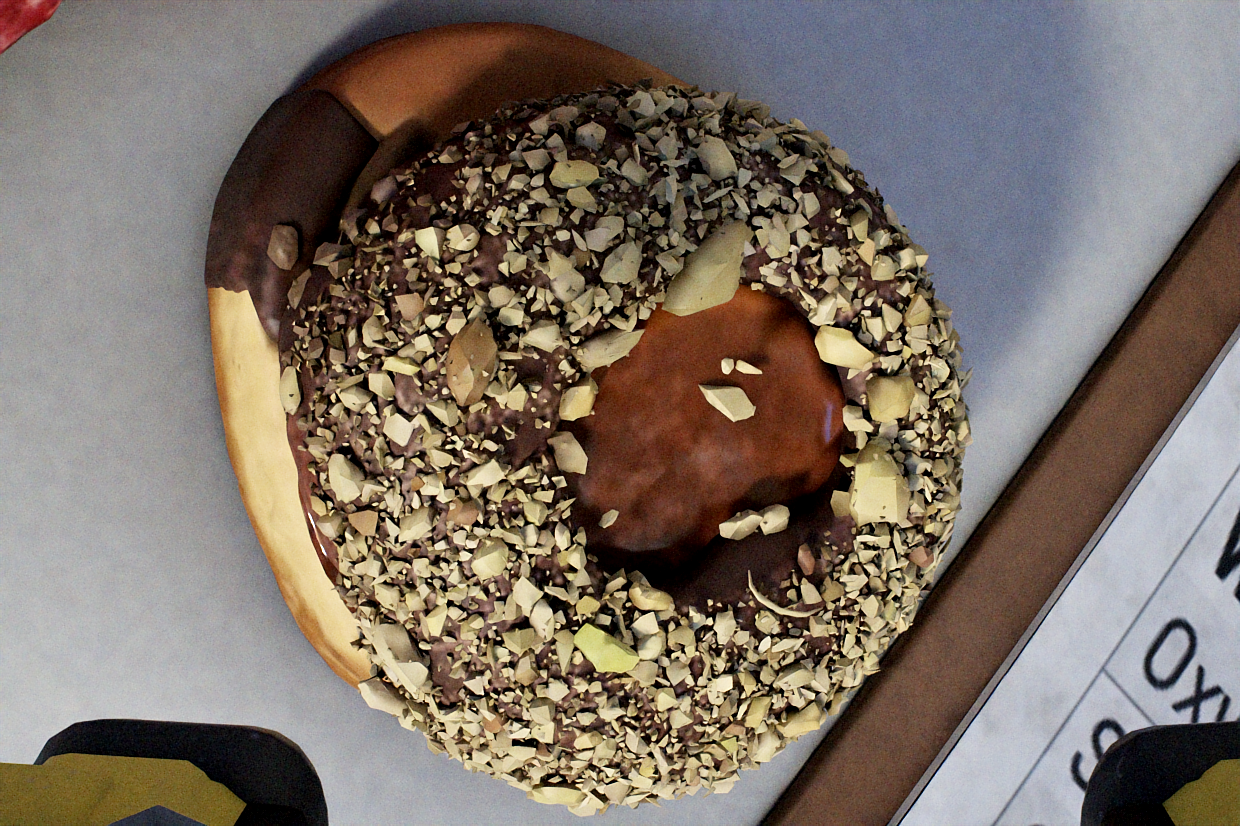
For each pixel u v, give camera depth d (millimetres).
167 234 204
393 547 186
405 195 189
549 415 188
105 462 202
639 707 192
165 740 122
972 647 238
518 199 187
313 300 189
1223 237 250
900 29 235
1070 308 246
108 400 202
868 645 202
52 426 200
